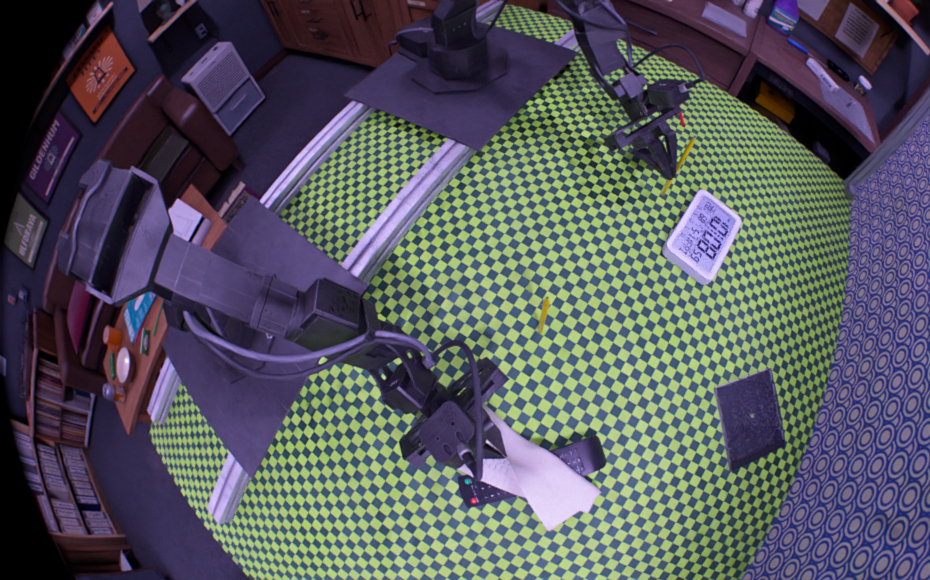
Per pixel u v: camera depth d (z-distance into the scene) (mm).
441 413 316
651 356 536
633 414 511
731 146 670
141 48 702
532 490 427
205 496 442
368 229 599
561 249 587
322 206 616
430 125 612
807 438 488
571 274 575
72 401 821
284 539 436
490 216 605
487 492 466
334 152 656
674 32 840
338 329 281
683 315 556
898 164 434
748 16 797
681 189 628
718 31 727
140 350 777
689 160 651
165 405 474
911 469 214
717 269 553
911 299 341
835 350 535
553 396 520
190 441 473
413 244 590
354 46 1501
